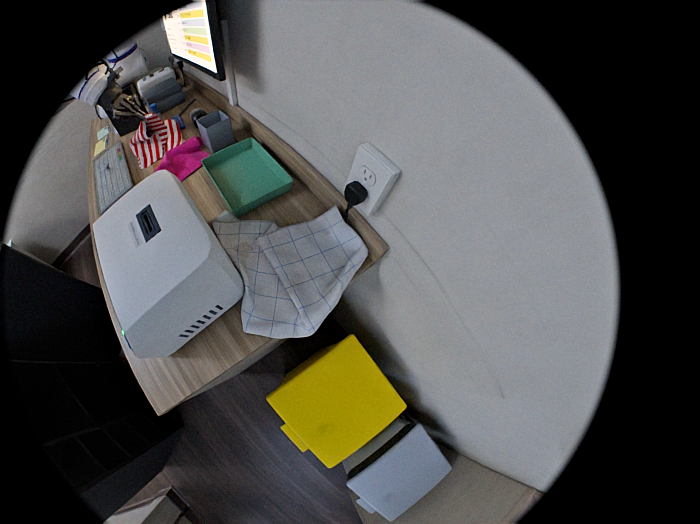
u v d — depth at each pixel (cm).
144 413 79.7
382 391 59.5
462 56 9.0
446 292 34.3
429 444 55.6
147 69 50.1
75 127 52.1
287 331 41.4
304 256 45.3
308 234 46.2
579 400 12.9
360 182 33.2
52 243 88.9
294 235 45.7
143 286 21.1
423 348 52.1
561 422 16.4
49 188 62.6
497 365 29.5
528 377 22.9
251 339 40.7
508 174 14.3
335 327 117.7
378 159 27.2
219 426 99.6
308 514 88.0
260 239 44.1
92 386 77.5
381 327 68.6
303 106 32.8
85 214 102.5
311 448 53.7
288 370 111.3
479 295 27.5
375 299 60.9
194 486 86.1
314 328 42.0
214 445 96.1
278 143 46.4
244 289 40.7
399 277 44.9
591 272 9.5
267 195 45.4
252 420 102.6
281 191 47.3
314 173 44.3
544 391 19.9
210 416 100.5
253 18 19.4
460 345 37.6
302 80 27.4
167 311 23.8
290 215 47.8
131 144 47.6
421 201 28.0
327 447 54.0
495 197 17.4
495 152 14.1
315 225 47.4
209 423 99.3
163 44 49.3
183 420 97.7
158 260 22.1
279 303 42.3
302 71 25.6
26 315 32.2
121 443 57.7
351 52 17.2
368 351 96.3
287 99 34.3
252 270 42.3
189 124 54.9
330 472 97.7
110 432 53.5
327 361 60.5
